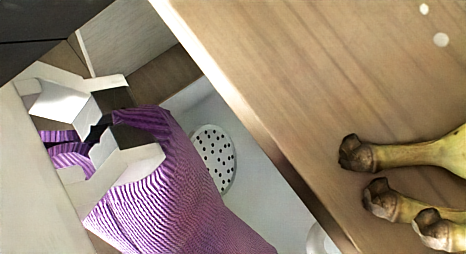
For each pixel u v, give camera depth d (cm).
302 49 53.5
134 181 37.8
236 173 132.7
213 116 134.9
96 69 135.2
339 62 53.3
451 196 51.3
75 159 38.4
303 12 54.1
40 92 35.5
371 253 50.5
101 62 134.3
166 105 128.7
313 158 51.8
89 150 38.1
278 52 53.5
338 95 52.8
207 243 43.4
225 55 53.4
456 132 50.2
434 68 53.2
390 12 54.1
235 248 46.8
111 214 39.6
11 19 20.8
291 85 53.0
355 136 50.5
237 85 53.0
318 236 59.9
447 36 53.7
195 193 40.8
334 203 51.2
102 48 130.9
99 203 39.4
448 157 50.1
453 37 53.7
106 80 37.3
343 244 52.5
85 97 36.8
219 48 53.6
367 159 50.6
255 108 52.6
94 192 34.4
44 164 33.2
